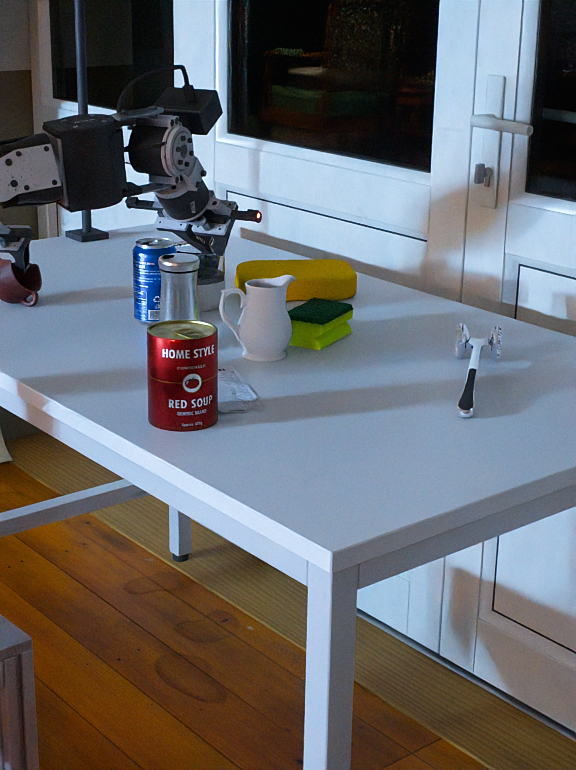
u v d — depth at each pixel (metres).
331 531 1.233
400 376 1.678
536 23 1.979
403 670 2.381
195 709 2.258
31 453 3.351
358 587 1.242
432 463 1.399
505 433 1.489
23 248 1.889
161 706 2.265
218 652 2.440
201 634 2.502
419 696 2.300
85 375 1.661
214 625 2.536
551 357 1.767
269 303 1.704
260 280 1.744
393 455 1.419
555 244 2.011
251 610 2.585
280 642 2.478
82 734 2.181
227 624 2.540
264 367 1.704
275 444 1.444
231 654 2.434
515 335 1.864
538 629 2.229
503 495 1.330
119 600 2.625
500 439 1.470
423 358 1.753
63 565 2.767
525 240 2.056
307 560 1.221
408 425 1.508
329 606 1.224
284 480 1.348
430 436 1.476
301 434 1.475
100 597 2.635
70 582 2.695
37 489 3.146
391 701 2.283
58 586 2.677
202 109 1.441
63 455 3.342
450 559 2.338
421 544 1.284
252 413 1.537
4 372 1.666
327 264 2.091
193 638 2.487
